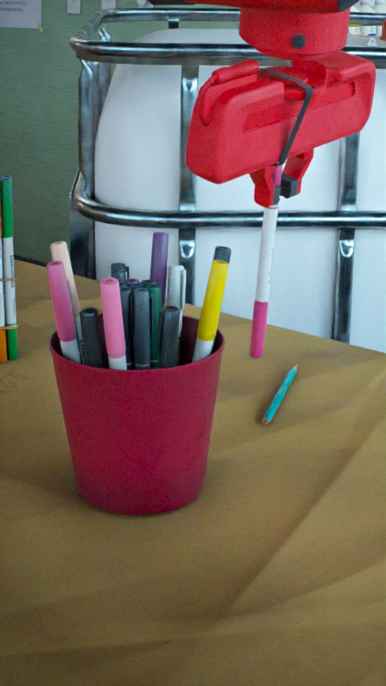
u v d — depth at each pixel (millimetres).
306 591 704
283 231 1520
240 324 1218
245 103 843
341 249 1523
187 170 1448
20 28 4074
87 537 753
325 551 756
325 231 1530
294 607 685
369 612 683
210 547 752
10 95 4177
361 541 772
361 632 660
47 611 657
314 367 1102
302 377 1074
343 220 1494
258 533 776
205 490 835
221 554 744
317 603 691
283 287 1543
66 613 657
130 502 780
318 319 1565
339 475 873
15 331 1069
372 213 1504
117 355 739
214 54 1399
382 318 1582
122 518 783
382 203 1534
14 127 4201
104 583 696
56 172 4126
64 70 3994
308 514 807
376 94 1527
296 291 1548
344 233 1521
